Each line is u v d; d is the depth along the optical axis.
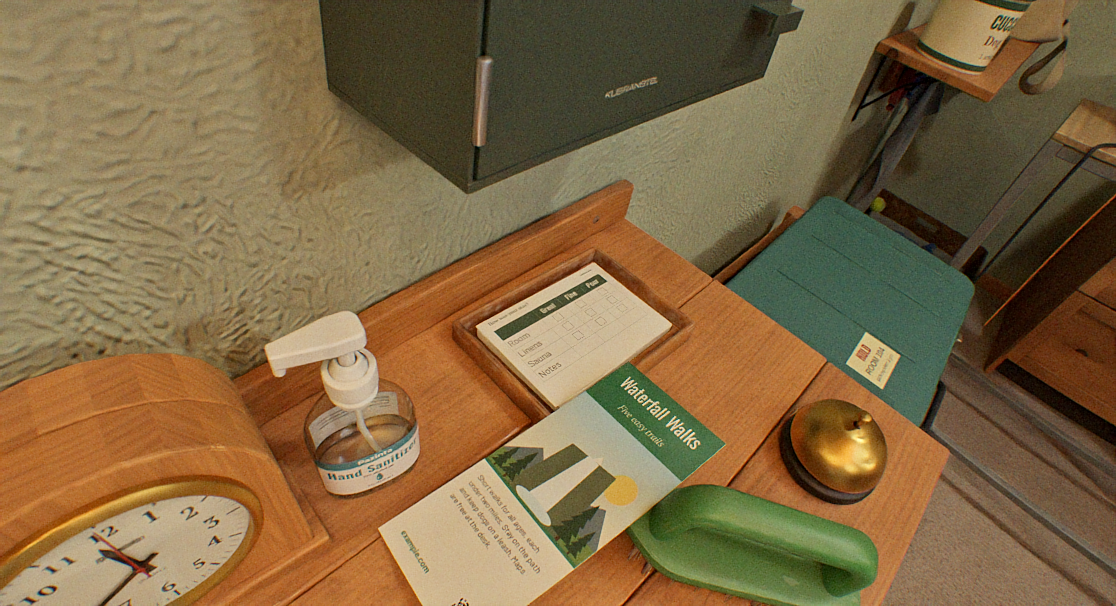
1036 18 1.290
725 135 0.745
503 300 0.481
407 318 0.441
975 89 0.957
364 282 0.412
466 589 0.317
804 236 0.954
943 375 1.751
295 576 0.321
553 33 0.216
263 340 0.369
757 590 0.319
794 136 0.985
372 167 0.352
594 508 0.348
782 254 0.906
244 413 0.265
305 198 0.328
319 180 0.328
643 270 0.564
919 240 2.111
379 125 0.270
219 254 0.305
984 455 1.537
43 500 0.179
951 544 1.320
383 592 0.324
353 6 0.239
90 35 0.201
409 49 0.223
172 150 0.251
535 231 0.511
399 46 0.227
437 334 0.471
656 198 0.703
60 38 0.195
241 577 0.299
